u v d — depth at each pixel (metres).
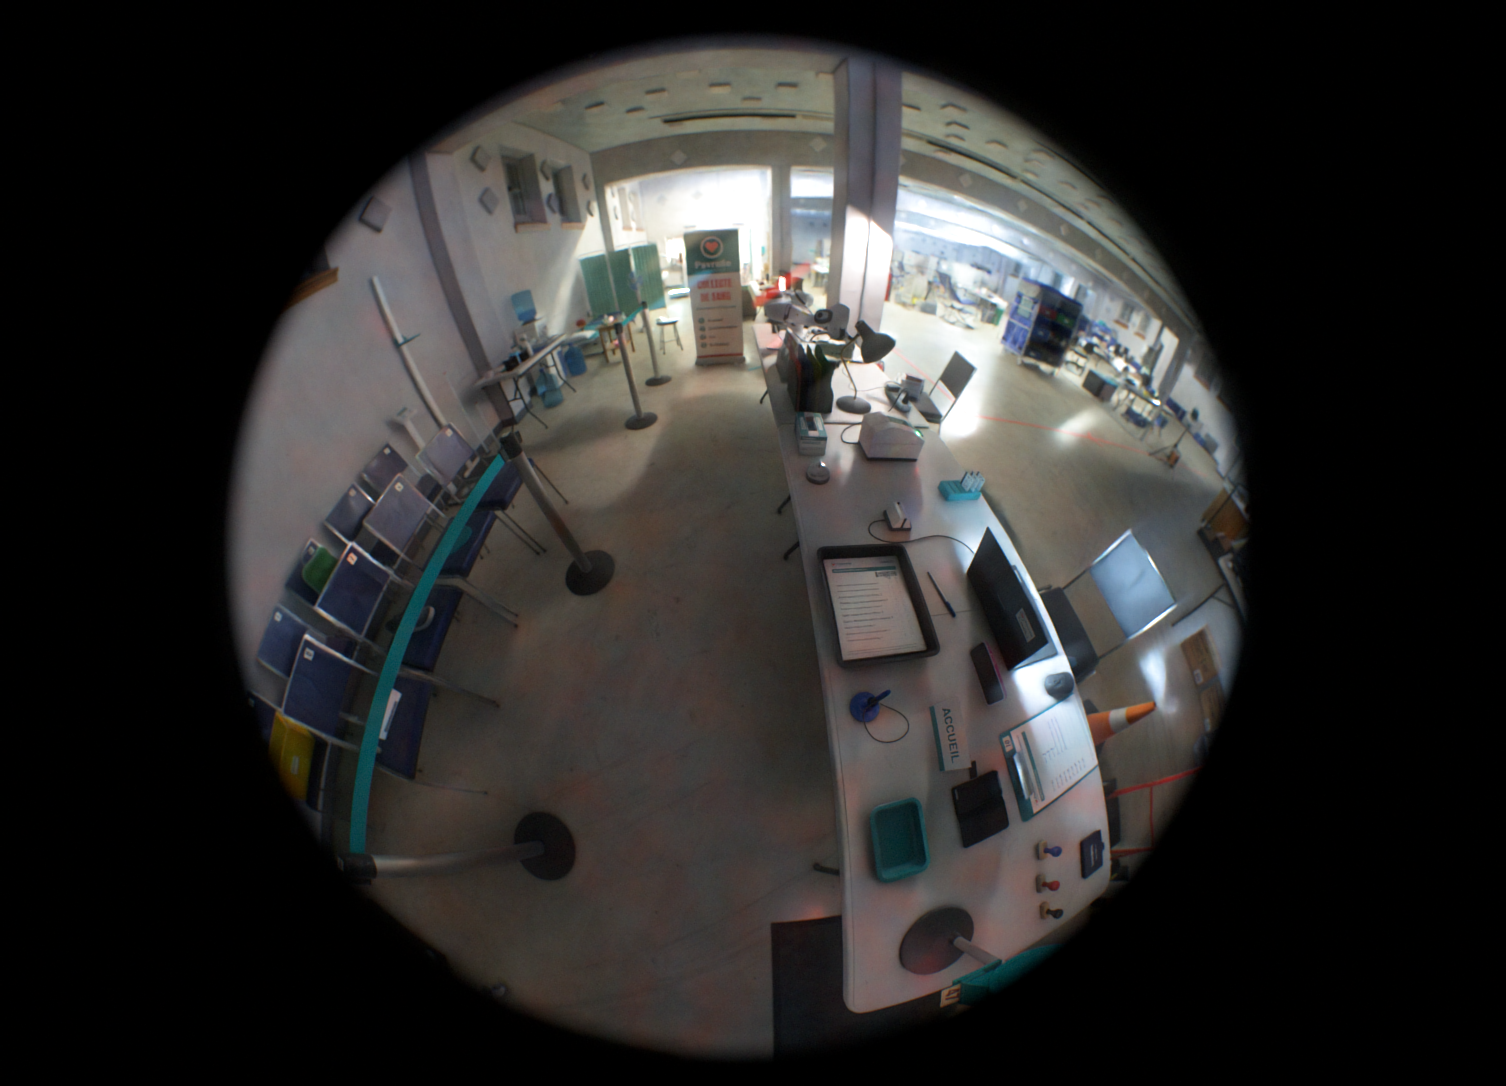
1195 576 1.311
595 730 1.234
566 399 3.382
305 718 0.448
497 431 3.017
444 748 1.091
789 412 1.368
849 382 1.586
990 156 2.082
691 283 2.868
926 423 1.319
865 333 1.117
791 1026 0.362
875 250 1.912
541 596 1.682
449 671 1.365
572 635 1.529
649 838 0.952
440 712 1.209
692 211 7.230
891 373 3.469
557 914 0.686
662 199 6.759
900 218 10.269
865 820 0.470
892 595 0.766
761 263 9.332
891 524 0.917
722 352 3.576
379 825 0.703
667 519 2.008
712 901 0.789
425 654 0.968
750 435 2.562
